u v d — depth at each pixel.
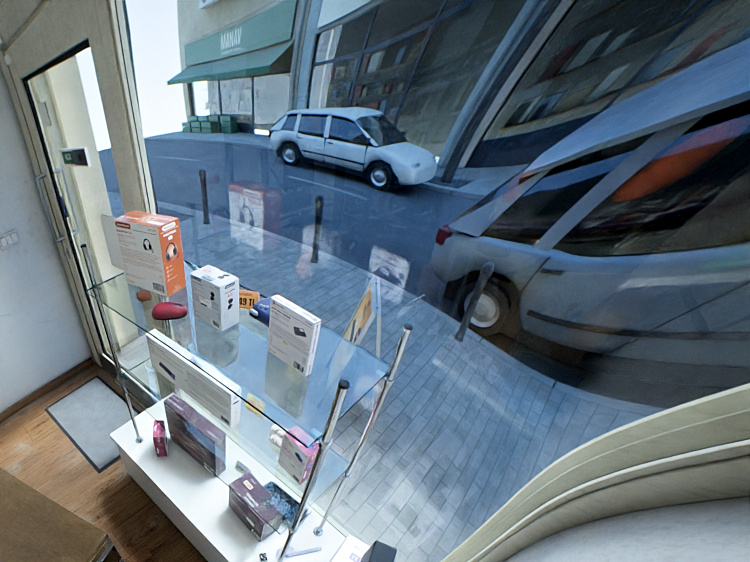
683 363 1.948
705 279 1.772
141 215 0.950
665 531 0.431
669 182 1.768
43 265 2.161
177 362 1.285
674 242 1.790
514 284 2.279
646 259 1.837
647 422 0.542
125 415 2.542
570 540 0.534
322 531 1.447
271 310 0.761
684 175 1.748
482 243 2.286
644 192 1.803
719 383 1.932
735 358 1.853
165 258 0.954
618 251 1.878
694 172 1.736
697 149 1.726
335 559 1.085
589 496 0.509
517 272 2.189
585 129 2.048
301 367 0.779
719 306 1.787
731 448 0.406
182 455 1.770
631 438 0.564
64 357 2.727
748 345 1.814
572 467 0.652
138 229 0.922
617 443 0.579
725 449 0.408
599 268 1.922
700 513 0.428
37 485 2.295
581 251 1.952
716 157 1.709
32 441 2.525
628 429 0.560
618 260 1.883
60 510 1.647
